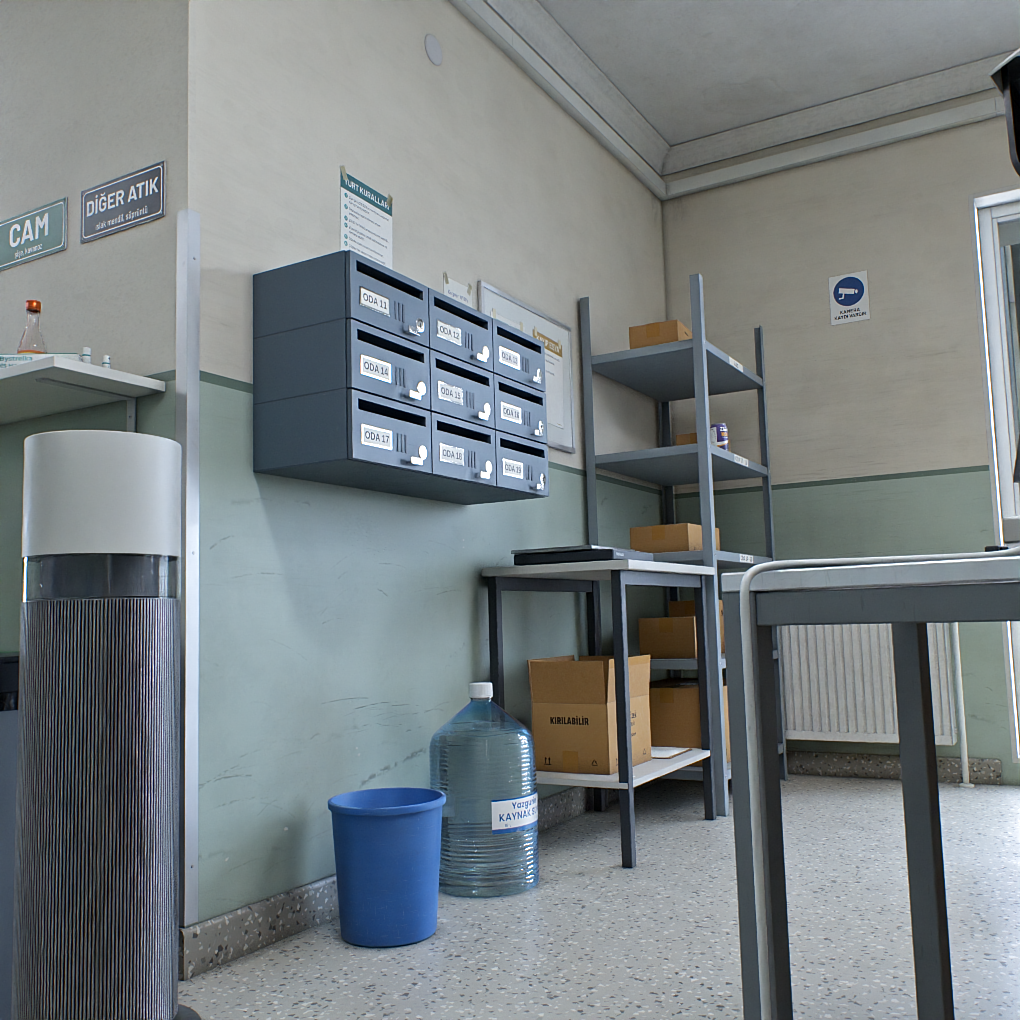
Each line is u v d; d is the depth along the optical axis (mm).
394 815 1988
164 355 1997
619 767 2580
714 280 4263
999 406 3771
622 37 3498
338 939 2042
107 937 1451
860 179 3980
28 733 1485
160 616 1552
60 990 1428
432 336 2245
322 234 2354
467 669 2757
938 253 3809
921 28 3496
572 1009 1643
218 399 2026
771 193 4163
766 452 3906
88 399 2034
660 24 3427
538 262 3325
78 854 1445
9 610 2195
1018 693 3668
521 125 3293
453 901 2293
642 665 2917
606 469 3614
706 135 4235
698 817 3152
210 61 2079
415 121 2739
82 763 1463
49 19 2282
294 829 2122
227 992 1764
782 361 4087
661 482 4017
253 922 1985
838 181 4024
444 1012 1646
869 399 3900
